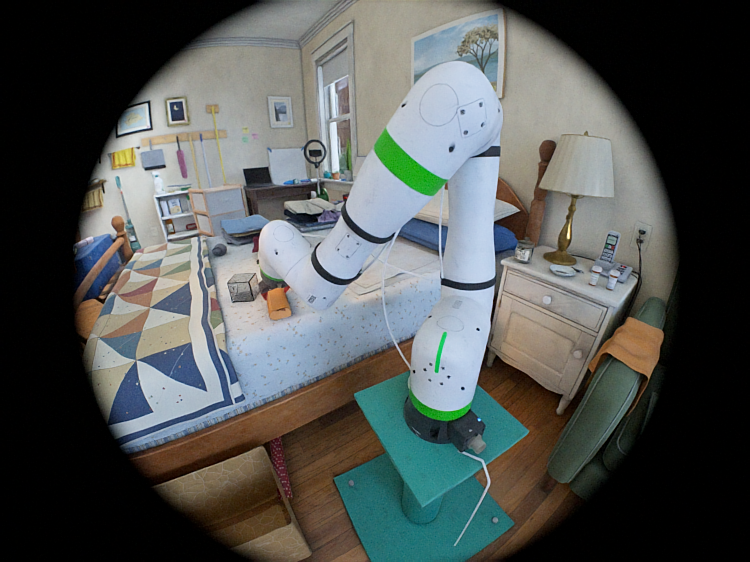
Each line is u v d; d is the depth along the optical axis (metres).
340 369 0.932
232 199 2.184
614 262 1.009
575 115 1.056
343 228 0.463
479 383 1.315
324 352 0.854
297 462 0.967
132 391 0.549
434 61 1.565
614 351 0.640
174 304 0.851
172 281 1.021
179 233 3.030
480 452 0.505
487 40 1.239
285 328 0.777
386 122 2.161
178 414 0.622
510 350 1.255
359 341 0.931
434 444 0.527
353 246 0.472
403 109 0.333
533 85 1.164
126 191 2.643
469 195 0.506
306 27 2.629
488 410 0.596
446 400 0.481
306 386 0.860
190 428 0.689
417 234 1.348
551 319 1.043
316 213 1.681
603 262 1.013
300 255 0.569
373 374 0.998
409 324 1.046
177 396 0.609
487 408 0.601
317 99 3.031
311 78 3.063
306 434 1.079
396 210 0.401
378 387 0.670
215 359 0.654
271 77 3.059
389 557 0.670
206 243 1.555
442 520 0.765
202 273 1.061
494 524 0.735
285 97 3.224
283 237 0.571
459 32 1.351
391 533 0.736
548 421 1.087
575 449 0.640
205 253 1.305
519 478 0.879
